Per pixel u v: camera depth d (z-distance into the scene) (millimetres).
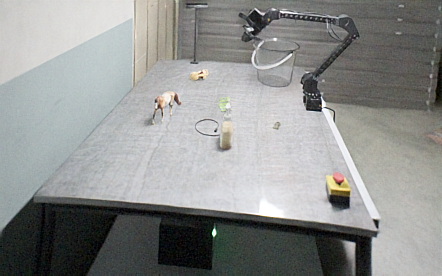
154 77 2220
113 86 1927
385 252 1966
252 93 2024
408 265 1923
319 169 1340
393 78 3701
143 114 1720
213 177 1264
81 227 1663
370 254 1092
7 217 1157
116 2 1897
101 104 1783
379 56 3681
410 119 3525
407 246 2024
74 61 1482
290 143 1511
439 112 3732
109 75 1862
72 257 1615
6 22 1063
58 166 1411
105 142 1466
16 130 1142
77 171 1275
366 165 2707
